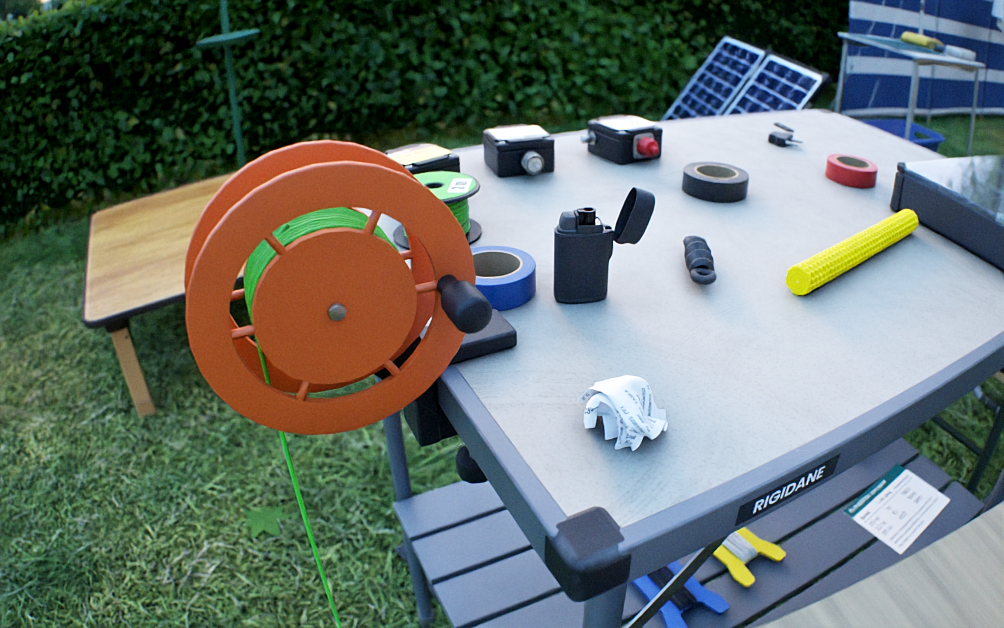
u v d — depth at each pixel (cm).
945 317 42.2
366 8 263.8
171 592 104.7
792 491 31.3
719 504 28.8
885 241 49.9
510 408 35.0
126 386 156.4
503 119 323.8
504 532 81.8
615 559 26.8
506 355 39.1
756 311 43.1
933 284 46.4
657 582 73.0
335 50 271.2
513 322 42.2
